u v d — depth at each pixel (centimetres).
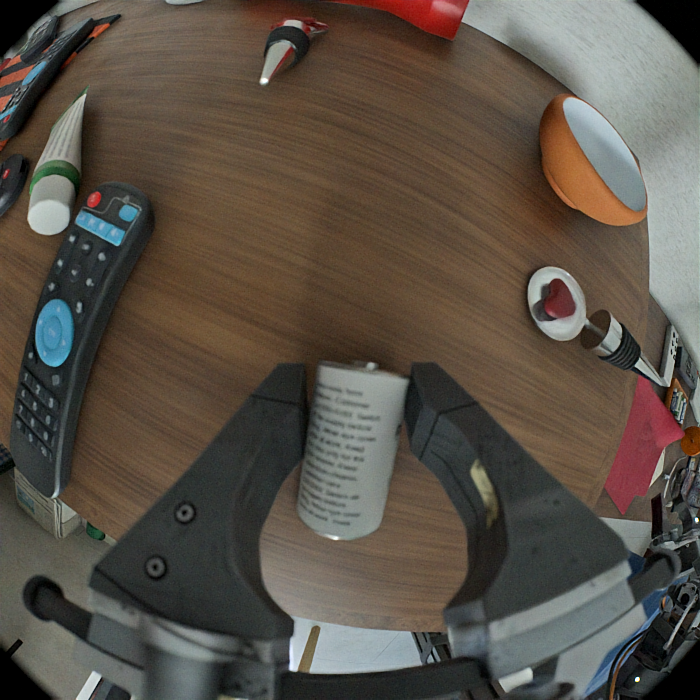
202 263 10.6
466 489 6.8
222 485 5.5
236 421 7.1
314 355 11.1
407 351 11.6
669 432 27.3
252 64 10.6
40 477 7.7
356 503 8.0
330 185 11.2
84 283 8.1
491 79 12.4
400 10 9.7
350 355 11.3
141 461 10.2
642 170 15.6
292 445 8.1
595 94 12.3
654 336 29.4
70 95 8.7
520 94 12.7
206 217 10.6
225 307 10.7
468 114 12.1
